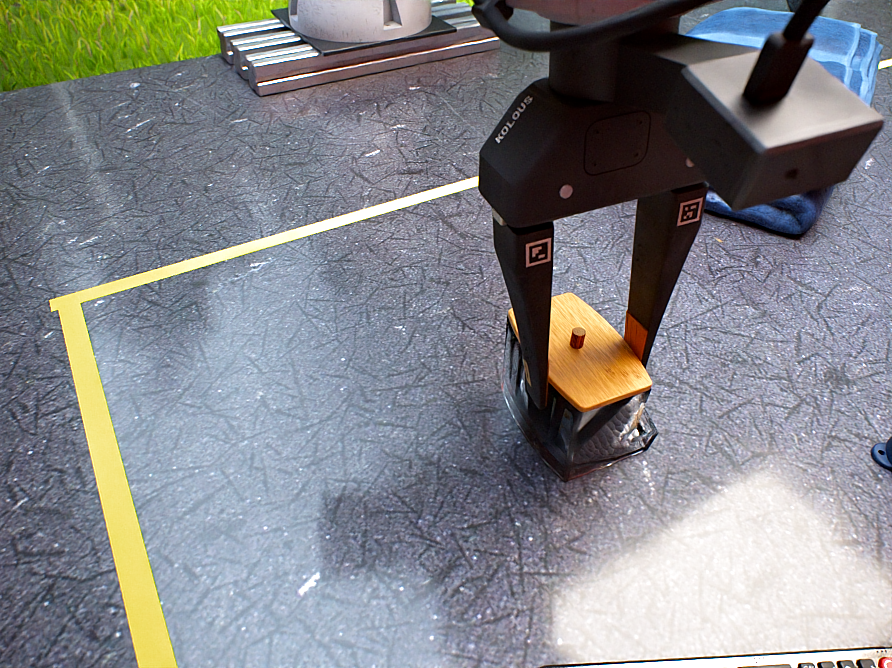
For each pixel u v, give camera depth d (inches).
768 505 14.85
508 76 33.93
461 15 37.22
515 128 10.42
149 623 12.63
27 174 25.58
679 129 7.65
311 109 30.49
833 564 13.79
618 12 7.99
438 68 34.61
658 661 11.51
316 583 13.31
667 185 10.91
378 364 18.03
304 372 17.76
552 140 9.69
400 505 14.71
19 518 14.29
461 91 32.35
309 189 25.02
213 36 120.75
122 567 13.47
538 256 11.20
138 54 113.94
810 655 11.60
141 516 14.39
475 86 32.86
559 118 9.65
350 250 22.06
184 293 20.21
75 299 19.89
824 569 13.70
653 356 18.45
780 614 12.97
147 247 22.01
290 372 17.75
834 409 17.06
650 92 8.53
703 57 7.83
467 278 21.00
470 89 32.56
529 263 11.22
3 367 17.71
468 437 16.18
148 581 13.26
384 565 13.63
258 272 21.07
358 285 20.64
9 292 20.12
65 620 12.65
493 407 16.93
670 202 11.67
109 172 25.79
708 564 13.75
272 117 29.78
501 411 16.83
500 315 19.67
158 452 15.69
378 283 20.74
